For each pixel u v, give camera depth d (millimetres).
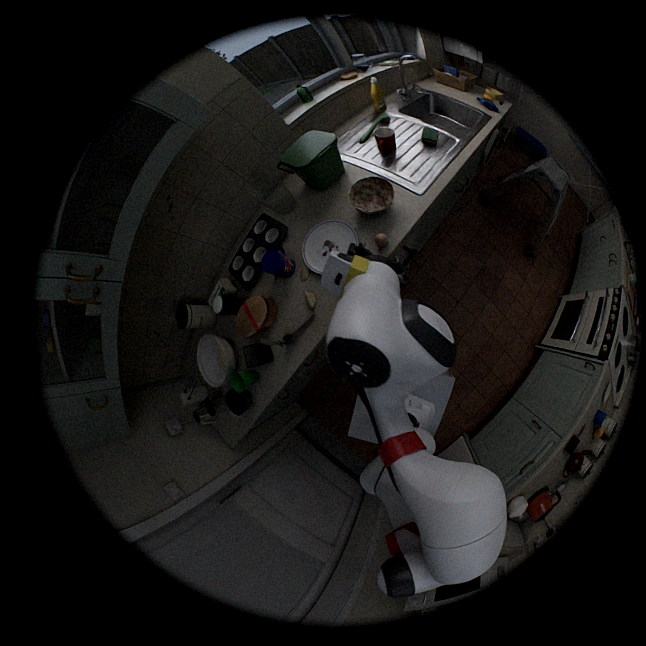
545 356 823
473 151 420
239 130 358
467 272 1230
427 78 379
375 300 204
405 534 184
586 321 444
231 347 711
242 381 691
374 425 258
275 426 1274
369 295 210
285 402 1296
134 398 583
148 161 120
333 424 1594
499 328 1146
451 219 1245
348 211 598
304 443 1614
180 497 392
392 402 269
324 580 361
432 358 200
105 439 228
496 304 1153
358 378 194
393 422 244
